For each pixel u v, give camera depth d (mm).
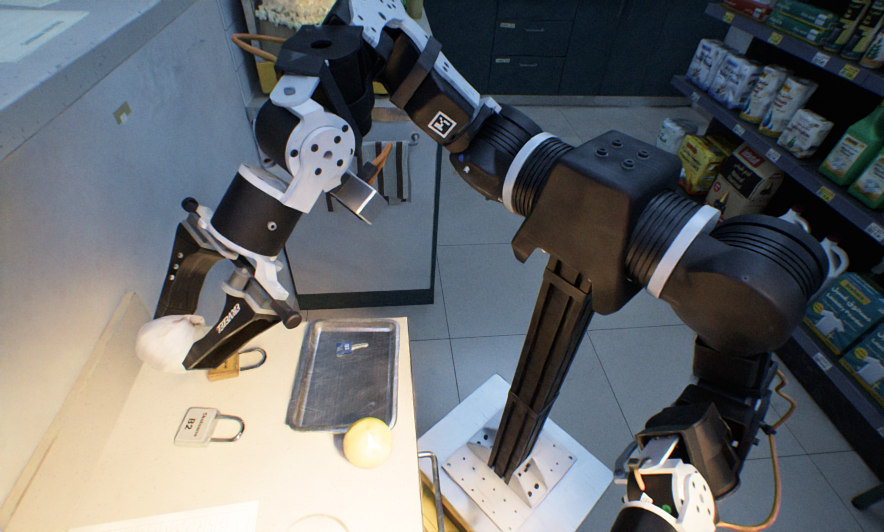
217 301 1007
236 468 566
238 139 1195
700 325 421
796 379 1754
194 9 946
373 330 736
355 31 370
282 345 710
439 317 1900
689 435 421
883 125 1517
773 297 350
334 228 1606
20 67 218
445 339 1815
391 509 540
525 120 513
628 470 1454
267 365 681
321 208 1539
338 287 1817
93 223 594
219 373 647
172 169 819
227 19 1128
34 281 493
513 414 776
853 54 1587
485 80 3373
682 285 403
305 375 661
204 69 985
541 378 680
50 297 515
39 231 503
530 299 2005
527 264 2178
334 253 1688
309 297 1839
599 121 3451
